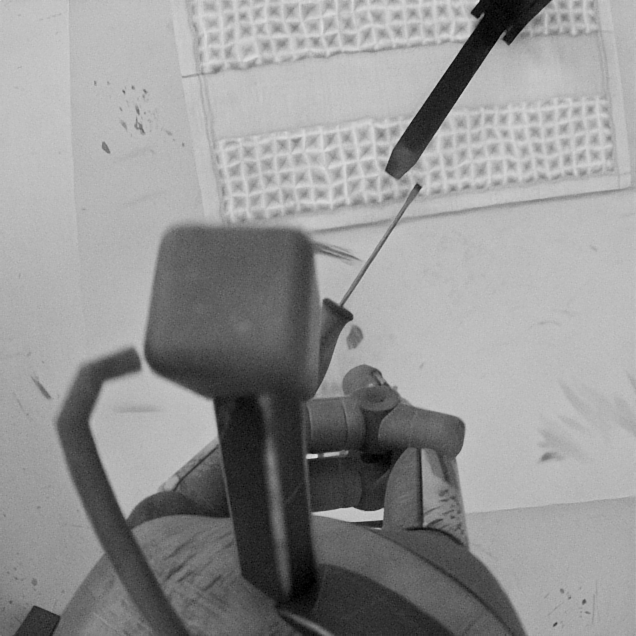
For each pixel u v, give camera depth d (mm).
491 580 86
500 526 1111
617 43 242
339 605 66
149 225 238
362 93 234
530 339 263
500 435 270
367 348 256
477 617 75
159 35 225
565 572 1147
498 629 75
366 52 231
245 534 69
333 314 231
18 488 1010
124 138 231
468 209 249
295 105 232
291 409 62
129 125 230
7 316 953
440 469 132
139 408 252
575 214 254
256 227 52
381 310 254
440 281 254
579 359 267
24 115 897
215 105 229
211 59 226
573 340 265
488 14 230
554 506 1114
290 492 64
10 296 948
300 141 235
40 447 1000
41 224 932
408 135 222
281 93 231
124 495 259
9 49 875
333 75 231
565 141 245
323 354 232
